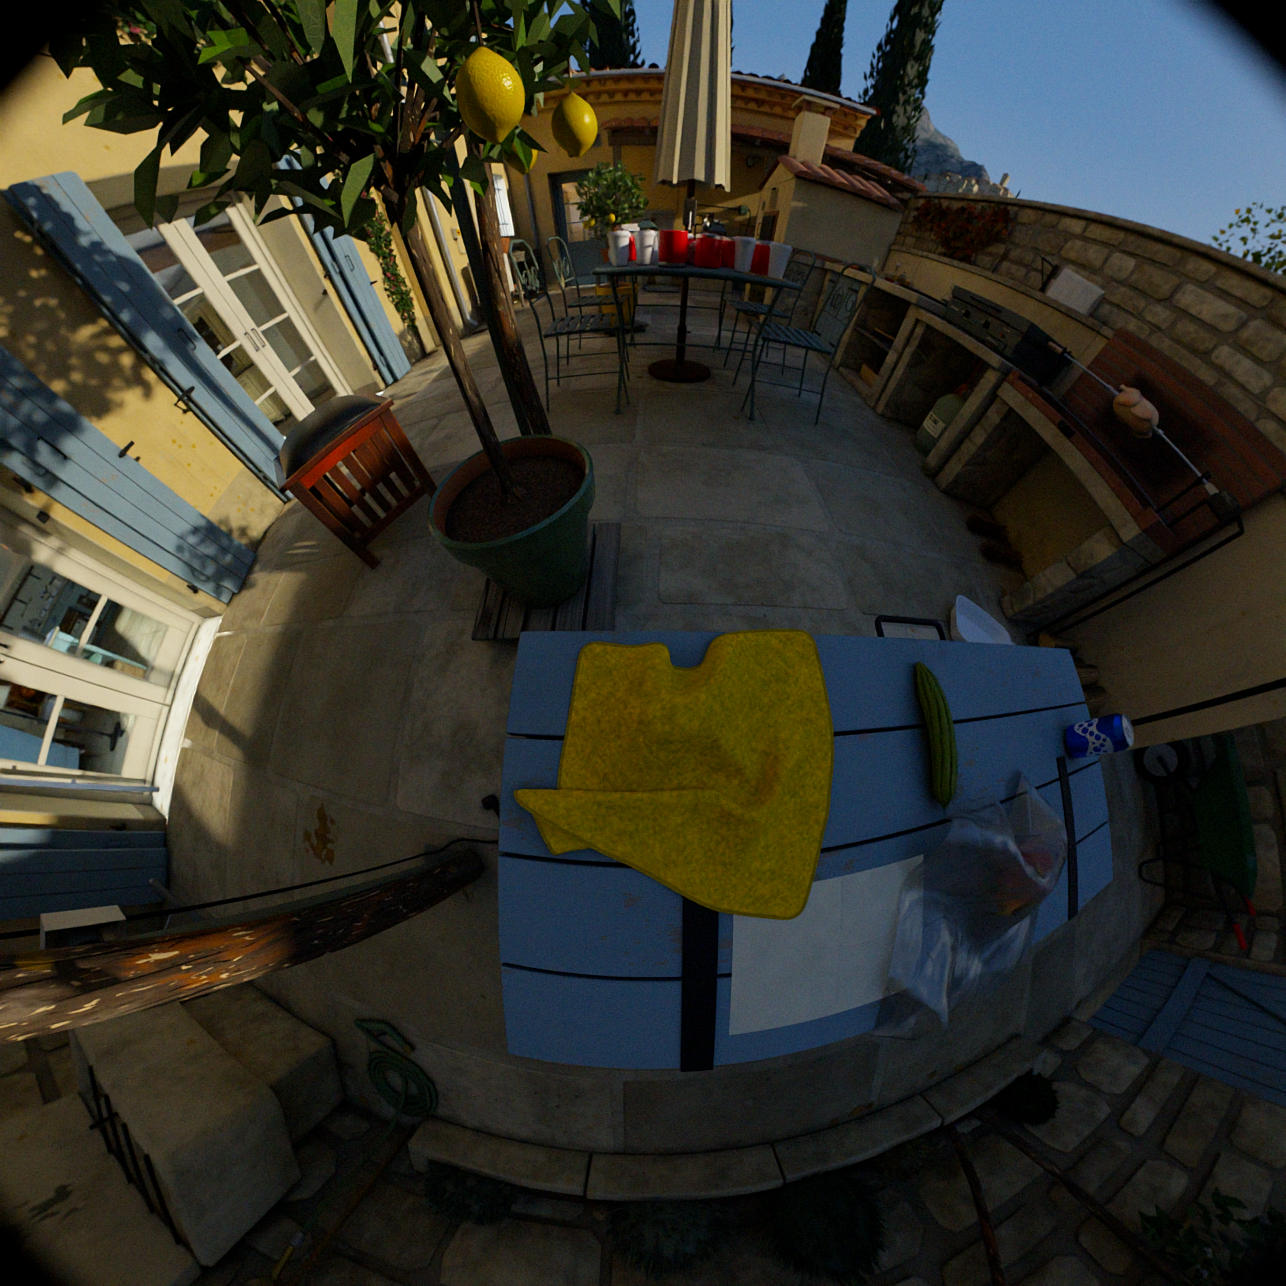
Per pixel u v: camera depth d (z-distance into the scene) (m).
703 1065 0.187
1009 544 1.224
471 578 1.020
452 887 0.551
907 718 0.330
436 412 1.568
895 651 0.363
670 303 2.754
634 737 0.277
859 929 0.243
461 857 0.648
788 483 1.226
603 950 0.243
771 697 0.337
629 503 1.151
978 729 0.322
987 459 1.031
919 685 0.331
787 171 0.862
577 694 0.336
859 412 1.613
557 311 2.660
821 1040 0.193
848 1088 0.410
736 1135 0.369
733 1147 0.347
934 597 1.033
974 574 1.104
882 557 1.092
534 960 0.235
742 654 0.342
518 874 0.268
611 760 0.290
